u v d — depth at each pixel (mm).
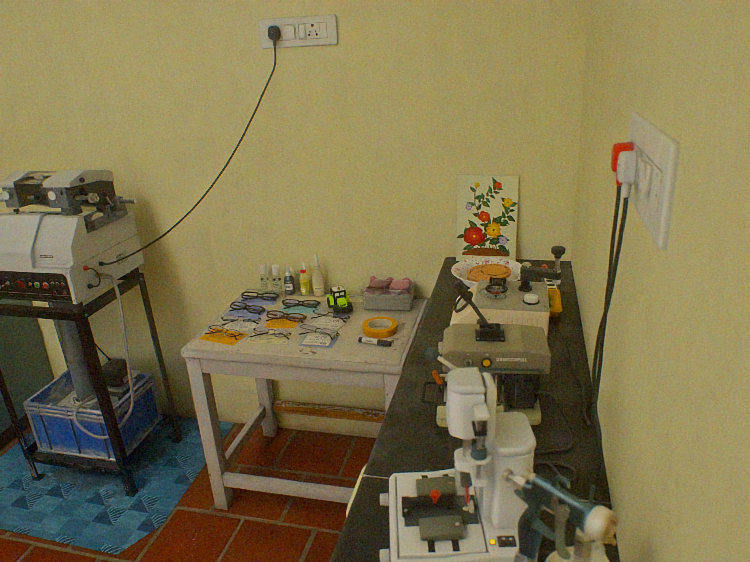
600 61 1389
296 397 2495
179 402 2658
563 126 1850
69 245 1858
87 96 2186
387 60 1896
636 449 800
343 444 2442
